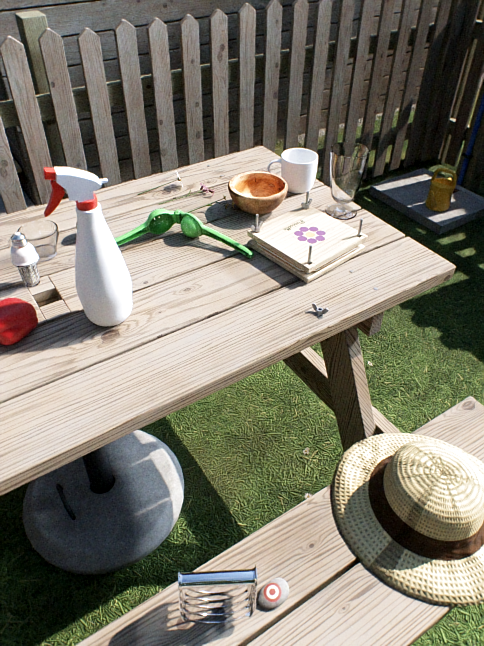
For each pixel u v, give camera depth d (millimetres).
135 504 1416
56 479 1472
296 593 890
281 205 1301
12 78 1654
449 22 2576
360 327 1114
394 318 2084
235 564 925
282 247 1089
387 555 925
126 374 878
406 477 929
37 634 1236
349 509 991
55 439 780
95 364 904
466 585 890
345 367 1152
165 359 904
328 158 2609
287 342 938
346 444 1267
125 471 1486
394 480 938
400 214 2673
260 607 873
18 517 1451
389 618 862
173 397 842
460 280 2273
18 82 1670
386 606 876
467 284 2250
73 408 823
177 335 949
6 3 2179
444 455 956
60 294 1034
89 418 809
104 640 834
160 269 1098
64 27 2344
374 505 983
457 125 2865
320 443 1641
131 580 1329
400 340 1990
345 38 2266
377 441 1109
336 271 1098
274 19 2034
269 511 1471
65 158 1888
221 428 1680
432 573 901
